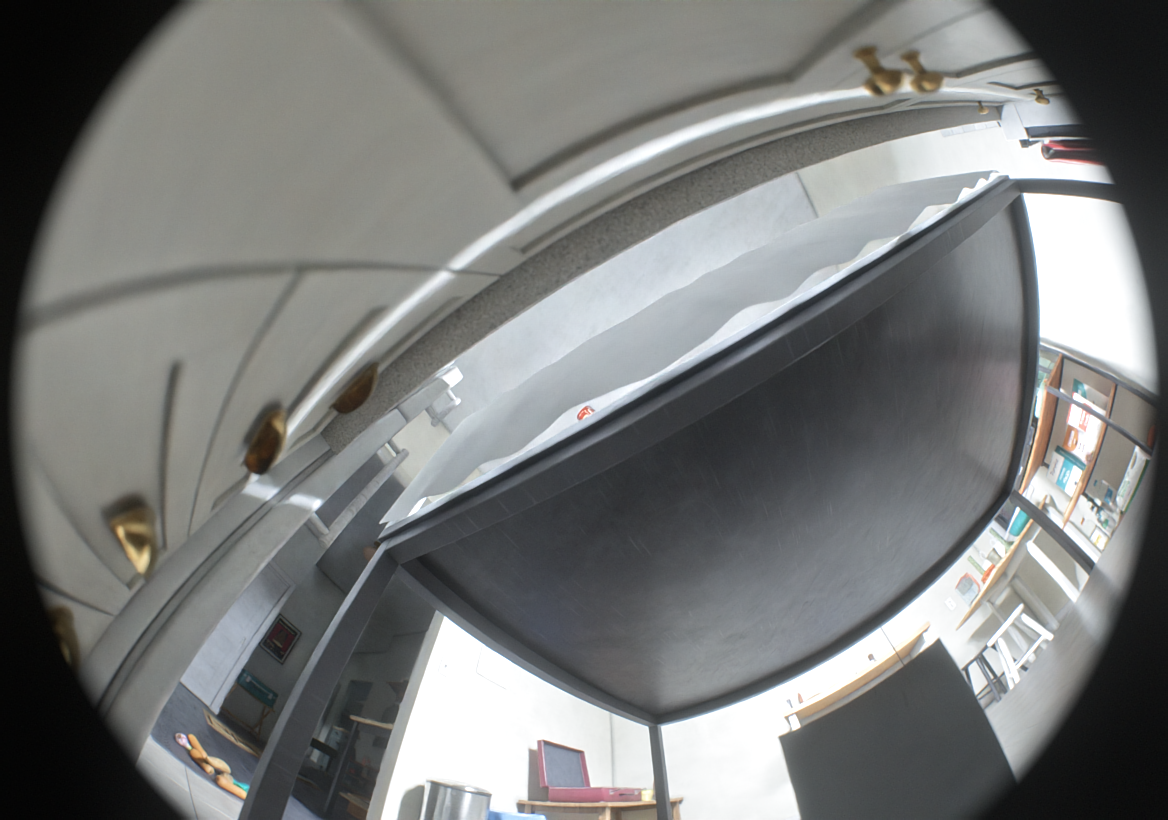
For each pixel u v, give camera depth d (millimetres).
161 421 60
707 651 674
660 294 2269
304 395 218
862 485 485
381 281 147
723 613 605
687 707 864
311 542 3163
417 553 485
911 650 1054
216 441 116
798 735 169
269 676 1792
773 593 588
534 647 652
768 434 444
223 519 232
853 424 438
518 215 190
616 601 575
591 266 365
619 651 656
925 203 380
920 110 203
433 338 395
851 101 162
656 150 188
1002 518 984
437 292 248
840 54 69
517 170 139
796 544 531
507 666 1693
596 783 1380
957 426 441
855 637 715
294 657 2307
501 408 876
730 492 480
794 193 1917
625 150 164
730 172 315
